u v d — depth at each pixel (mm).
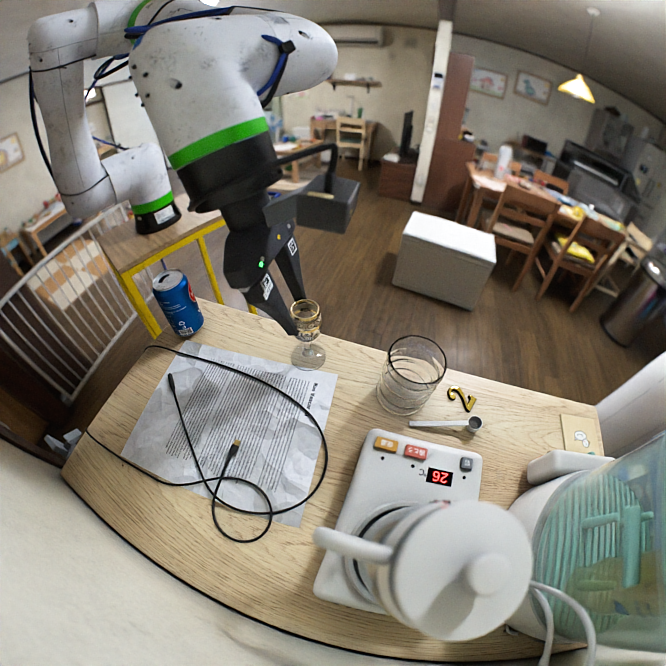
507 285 1987
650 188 1999
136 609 109
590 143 2415
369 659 152
